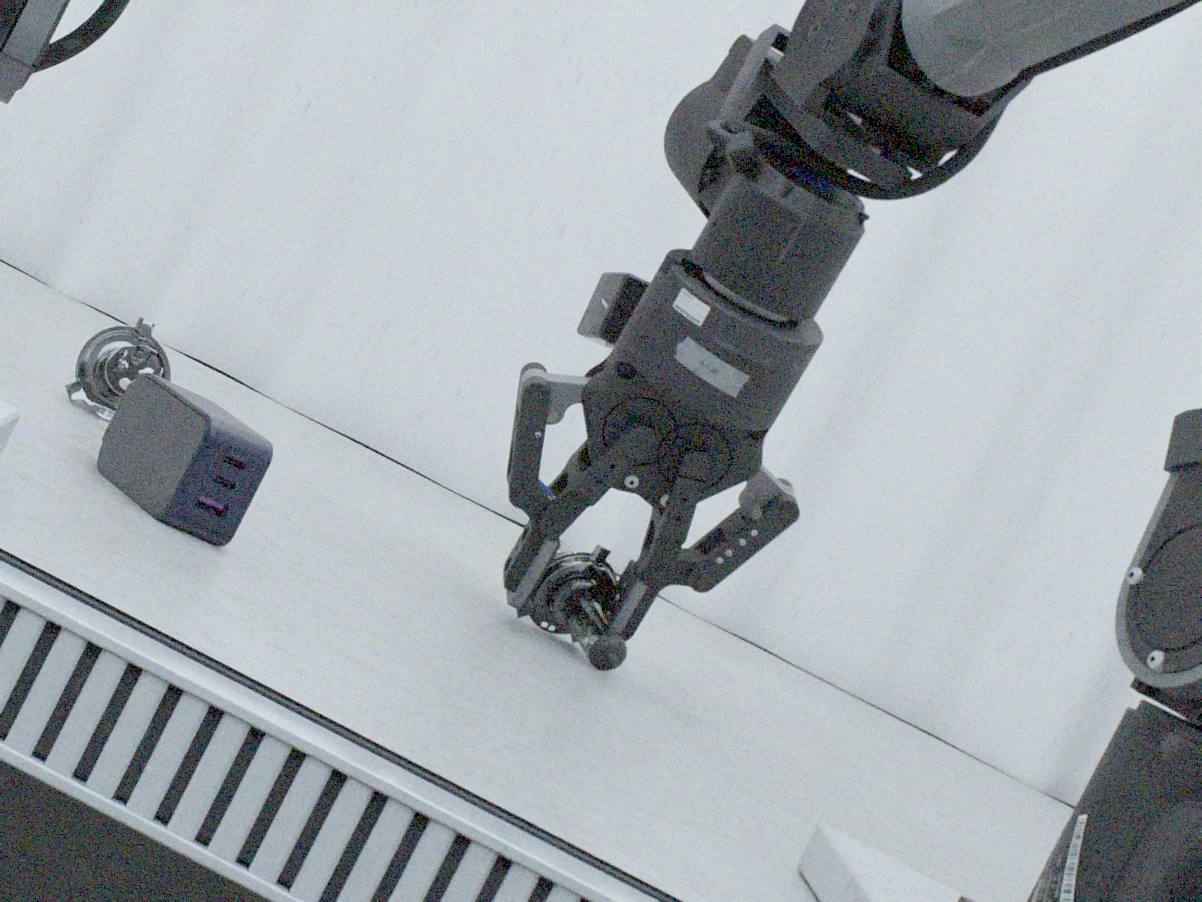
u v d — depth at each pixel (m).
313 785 0.827
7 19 0.934
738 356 1.266
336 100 1.935
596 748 1.069
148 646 0.844
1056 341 1.887
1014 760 1.883
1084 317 1.887
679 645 1.633
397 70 1.931
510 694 1.096
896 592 1.893
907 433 1.899
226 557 1.080
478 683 1.083
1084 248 1.882
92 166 1.932
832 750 1.482
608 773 1.022
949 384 1.896
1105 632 1.875
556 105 1.924
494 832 0.826
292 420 1.833
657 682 1.389
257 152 1.918
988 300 1.894
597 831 0.893
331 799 0.829
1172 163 1.881
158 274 1.932
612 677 1.317
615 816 0.938
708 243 1.280
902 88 1.226
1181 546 0.922
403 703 0.950
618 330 1.372
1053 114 1.897
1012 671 1.891
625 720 1.190
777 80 1.271
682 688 1.419
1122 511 1.884
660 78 1.908
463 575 1.430
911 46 1.218
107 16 0.989
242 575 1.055
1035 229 1.892
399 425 1.931
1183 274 1.889
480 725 0.985
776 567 1.908
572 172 1.920
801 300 1.269
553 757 0.996
